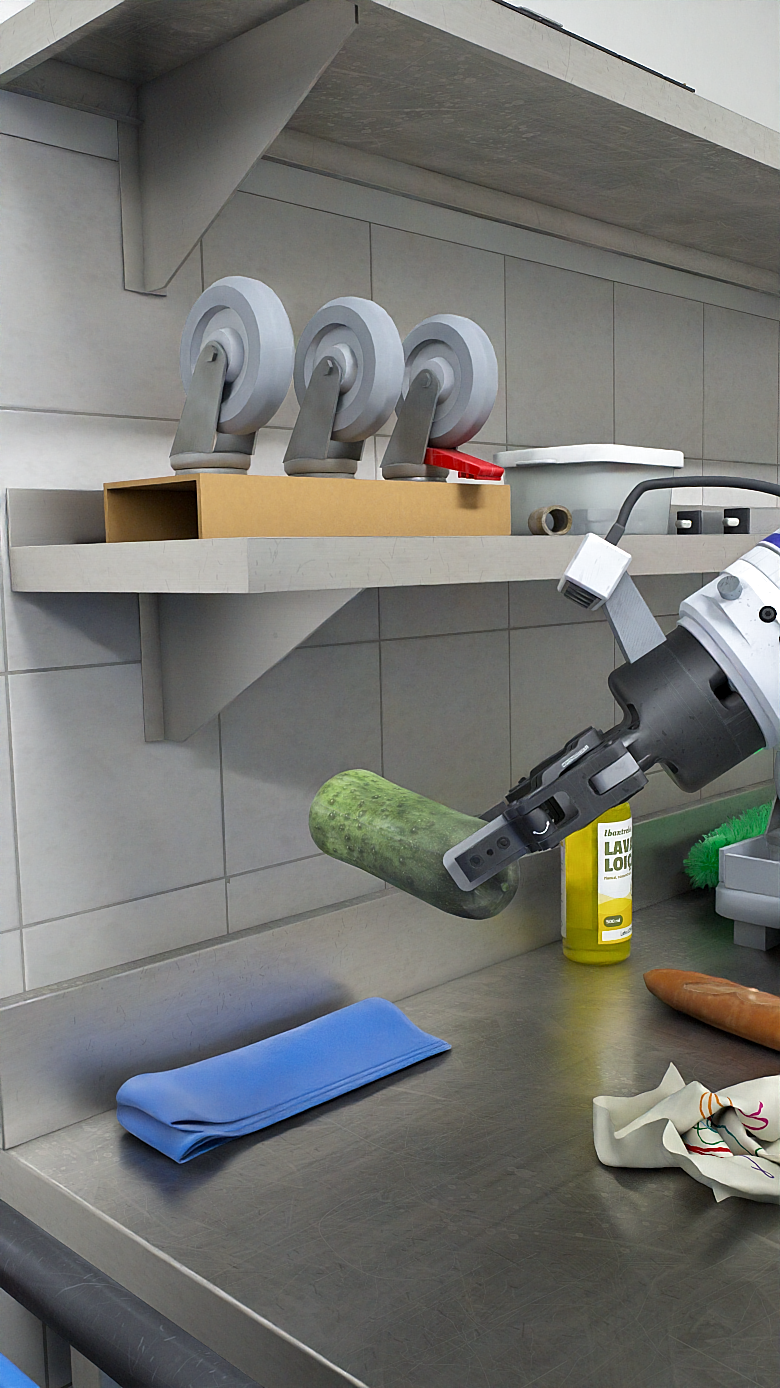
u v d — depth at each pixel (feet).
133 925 3.089
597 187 3.839
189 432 2.706
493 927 3.966
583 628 4.331
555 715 4.251
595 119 3.236
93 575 2.541
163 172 2.883
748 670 1.943
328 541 2.315
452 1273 2.275
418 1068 3.190
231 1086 2.980
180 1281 2.319
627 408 4.433
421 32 2.675
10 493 2.761
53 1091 2.872
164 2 2.504
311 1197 2.557
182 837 3.179
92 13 2.356
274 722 3.370
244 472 2.746
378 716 3.650
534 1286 2.229
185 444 2.721
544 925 4.156
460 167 3.611
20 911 2.870
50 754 2.897
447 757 3.874
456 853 2.008
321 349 2.919
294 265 3.317
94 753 2.980
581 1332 2.095
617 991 3.717
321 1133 2.841
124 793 3.047
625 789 1.895
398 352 2.785
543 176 3.714
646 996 3.670
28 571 2.726
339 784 2.283
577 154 3.516
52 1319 1.672
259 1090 2.986
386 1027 3.341
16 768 2.838
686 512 3.861
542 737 4.208
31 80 2.740
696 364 4.732
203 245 3.108
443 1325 2.122
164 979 3.073
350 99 3.056
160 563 2.371
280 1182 2.622
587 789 1.902
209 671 2.941
